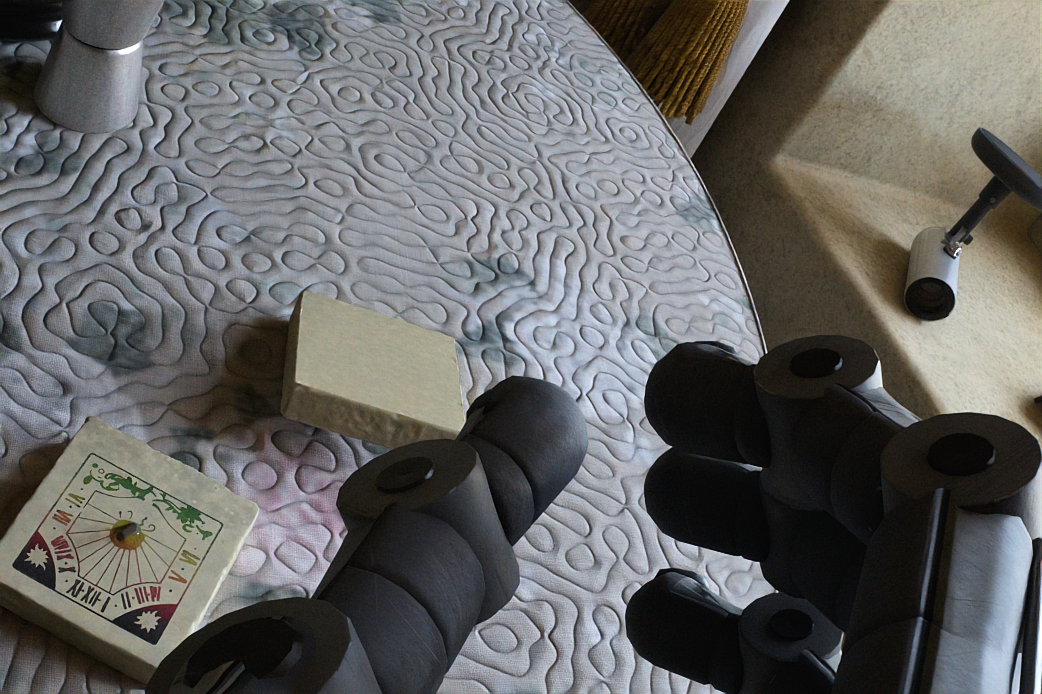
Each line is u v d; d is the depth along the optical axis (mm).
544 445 145
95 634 235
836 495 119
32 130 344
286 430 312
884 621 92
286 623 105
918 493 104
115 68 343
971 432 111
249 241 355
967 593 93
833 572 136
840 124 829
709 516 153
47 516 248
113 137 359
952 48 788
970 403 741
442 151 433
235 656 103
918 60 791
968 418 113
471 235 406
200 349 317
